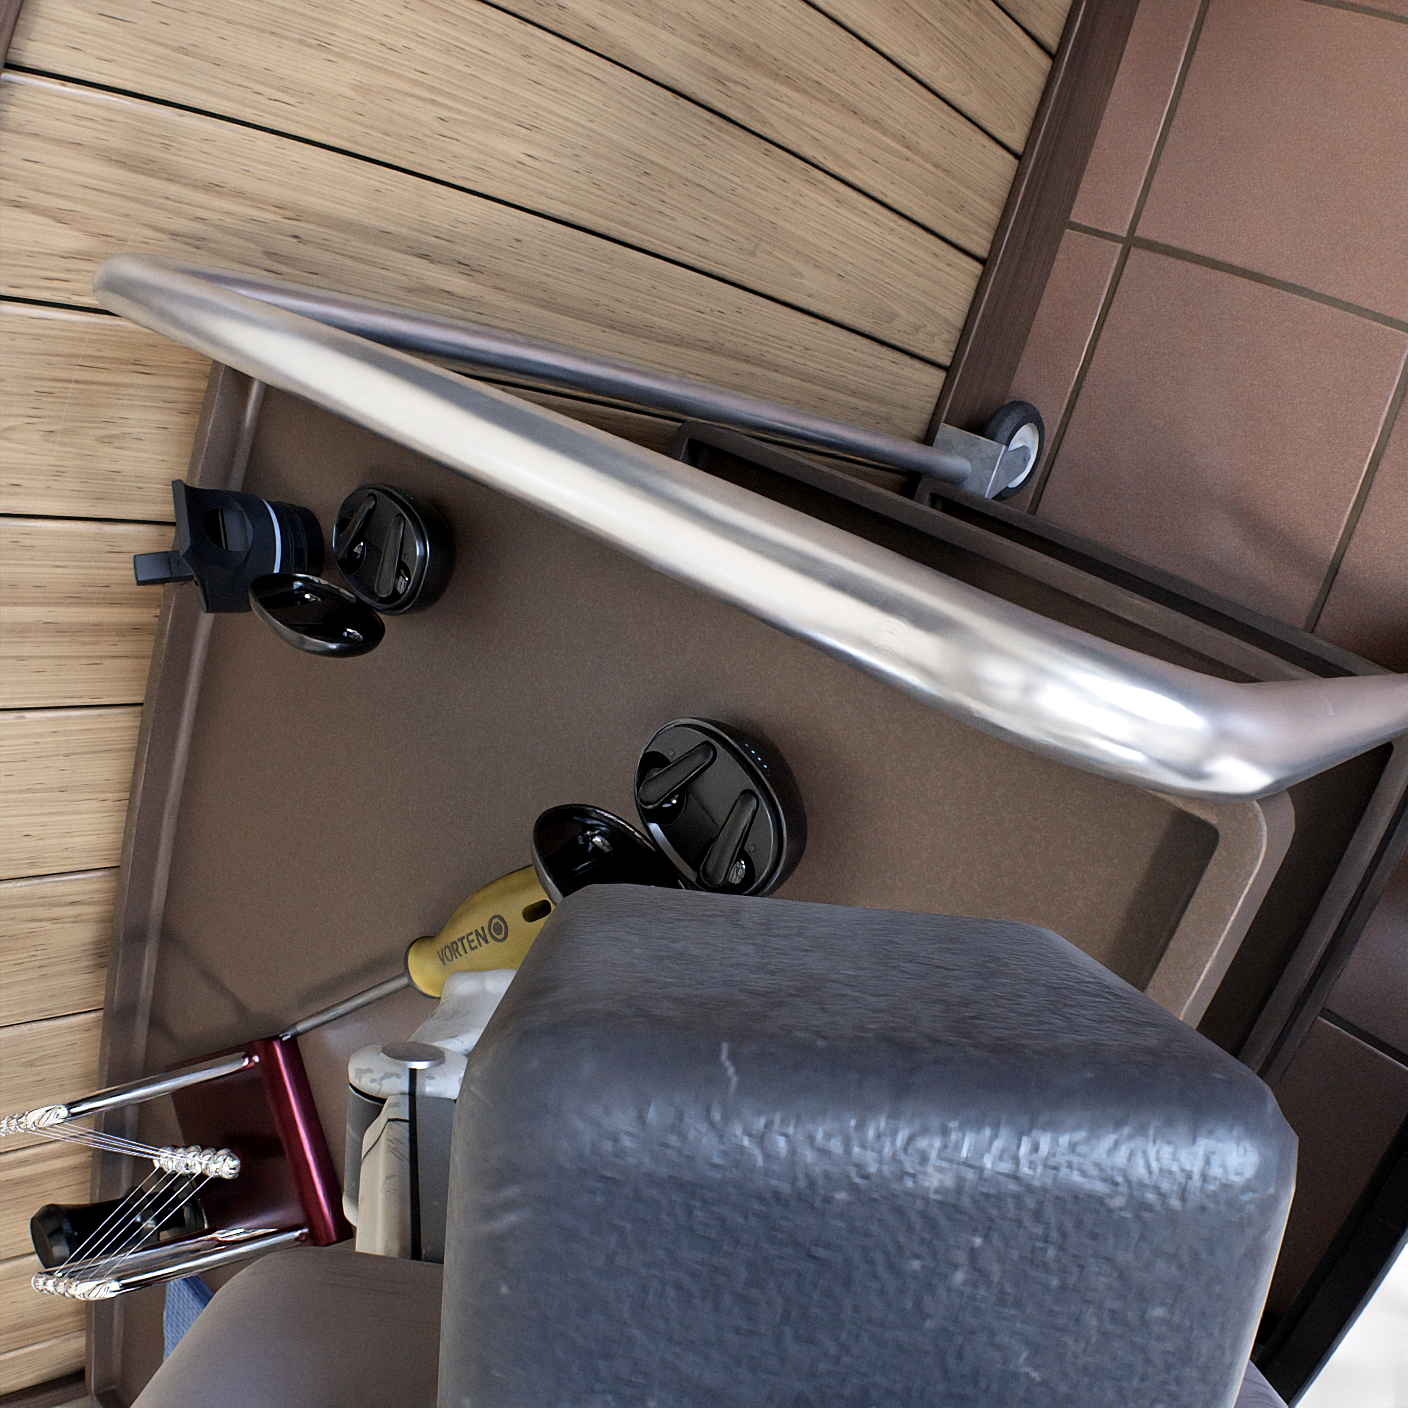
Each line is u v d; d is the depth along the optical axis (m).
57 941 0.678
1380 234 0.945
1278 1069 0.884
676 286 0.819
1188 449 1.081
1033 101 1.026
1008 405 1.111
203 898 0.614
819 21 0.795
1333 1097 1.012
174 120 0.520
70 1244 0.576
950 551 0.711
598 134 0.710
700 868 0.364
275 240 0.592
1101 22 1.025
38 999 0.683
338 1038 0.541
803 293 0.918
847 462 1.067
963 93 0.948
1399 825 0.822
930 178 0.968
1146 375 1.101
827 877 0.371
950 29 0.898
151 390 0.580
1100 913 0.316
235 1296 0.051
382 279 0.651
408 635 0.492
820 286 0.929
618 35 0.683
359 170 0.608
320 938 0.545
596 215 0.740
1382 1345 0.369
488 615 0.461
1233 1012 0.614
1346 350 0.977
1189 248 1.063
